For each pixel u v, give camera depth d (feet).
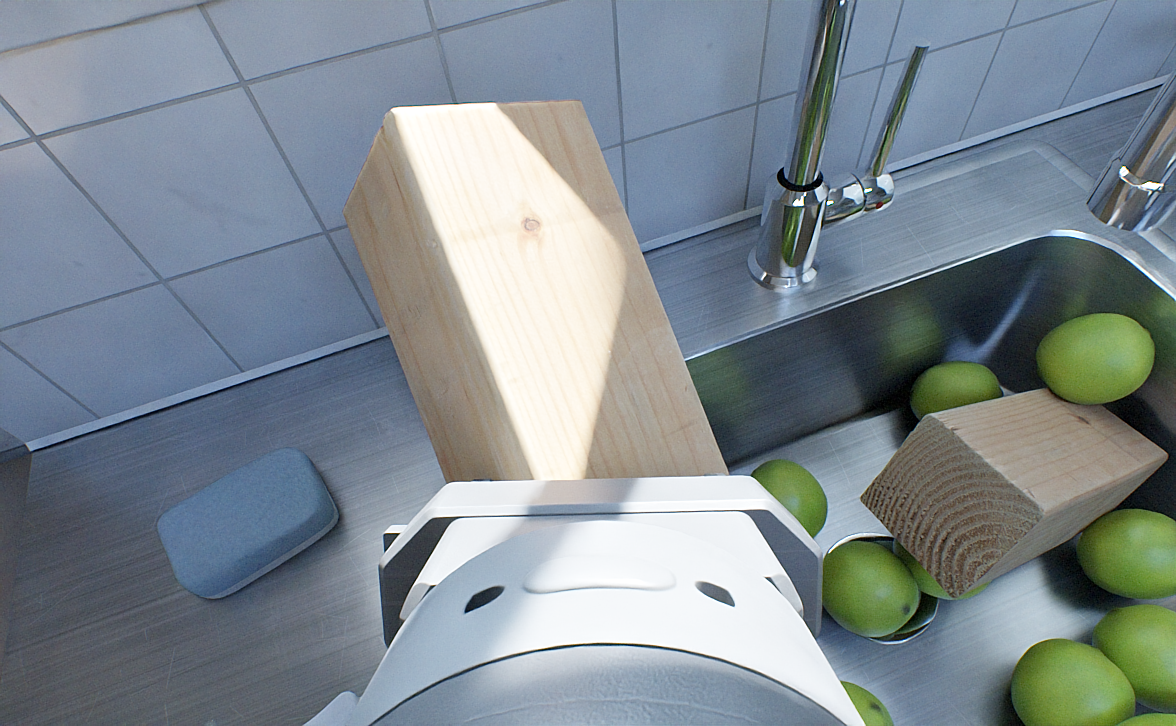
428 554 0.591
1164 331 1.595
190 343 1.493
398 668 0.311
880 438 2.030
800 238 1.520
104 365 1.459
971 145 1.887
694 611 0.301
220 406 1.589
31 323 1.325
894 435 2.032
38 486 1.504
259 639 1.273
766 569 0.471
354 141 1.269
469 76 1.250
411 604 0.467
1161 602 1.709
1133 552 1.591
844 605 1.604
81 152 1.121
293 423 1.545
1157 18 1.772
